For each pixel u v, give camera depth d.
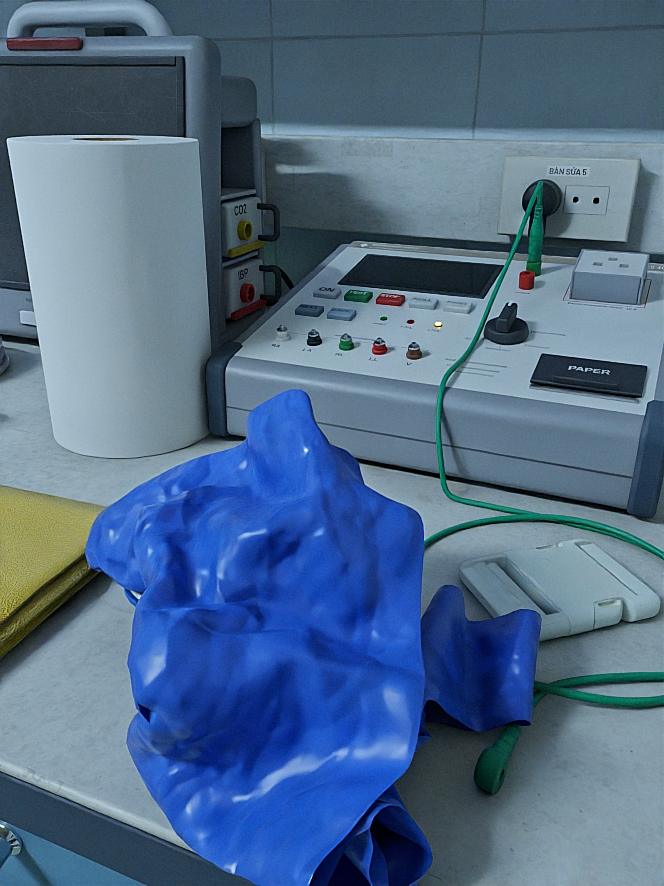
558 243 0.788
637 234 0.756
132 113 0.669
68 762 0.301
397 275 0.665
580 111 0.807
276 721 0.260
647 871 0.261
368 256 0.708
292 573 0.287
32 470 0.535
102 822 0.283
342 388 0.524
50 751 0.306
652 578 0.420
